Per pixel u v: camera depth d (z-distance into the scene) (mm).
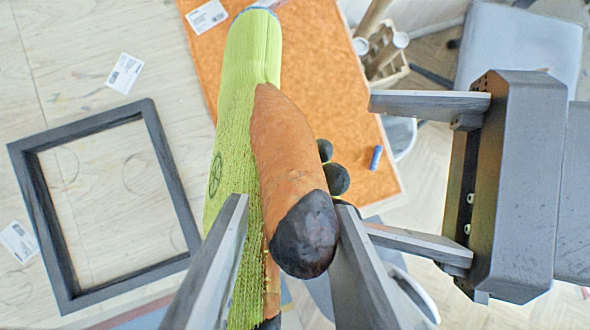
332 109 431
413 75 1243
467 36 830
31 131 406
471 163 137
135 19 425
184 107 422
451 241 130
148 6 427
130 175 411
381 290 57
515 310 1208
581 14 921
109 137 412
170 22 428
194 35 425
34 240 398
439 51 1257
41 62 413
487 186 111
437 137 1233
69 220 402
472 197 128
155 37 425
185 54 426
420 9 986
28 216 399
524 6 888
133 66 420
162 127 413
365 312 53
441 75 1250
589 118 100
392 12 934
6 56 410
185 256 399
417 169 1219
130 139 414
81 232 402
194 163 418
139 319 1108
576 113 101
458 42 1217
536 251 97
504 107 107
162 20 427
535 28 833
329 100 431
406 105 132
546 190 98
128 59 420
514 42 832
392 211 1201
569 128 101
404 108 136
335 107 431
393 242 124
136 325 1106
